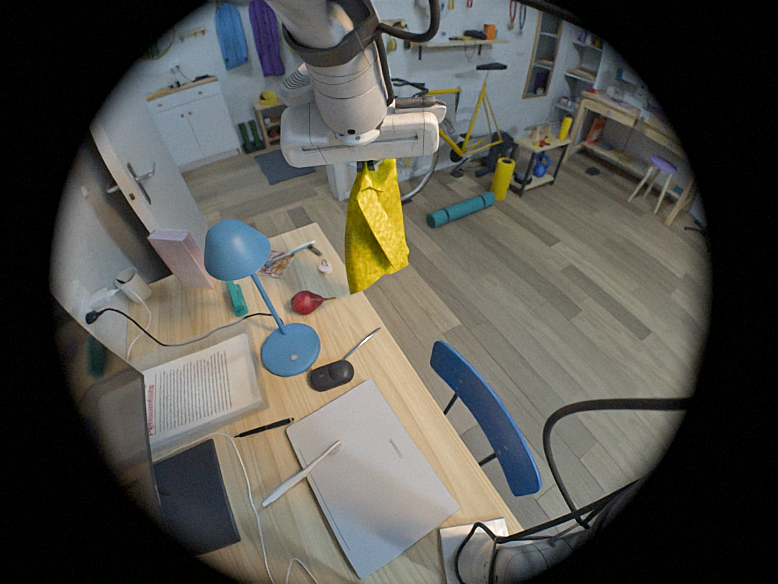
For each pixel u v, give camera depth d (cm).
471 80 231.3
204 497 50.2
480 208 228.5
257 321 79.7
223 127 294.5
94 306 62.3
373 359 71.1
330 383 64.7
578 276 183.8
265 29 268.2
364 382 65.6
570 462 113.3
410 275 189.3
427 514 48.2
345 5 19.1
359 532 46.6
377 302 175.4
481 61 222.6
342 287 87.0
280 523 48.7
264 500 49.2
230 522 47.5
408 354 151.9
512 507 104.2
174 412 62.0
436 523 47.1
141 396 52.3
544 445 22.3
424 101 29.7
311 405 64.1
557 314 164.8
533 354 148.9
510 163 220.4
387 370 69.1
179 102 256.6
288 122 32.1
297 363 68.7
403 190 258.1
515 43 223.5
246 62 282.7
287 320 79.7
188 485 51.5
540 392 135.2
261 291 60.6
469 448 120.7
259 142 327.1
